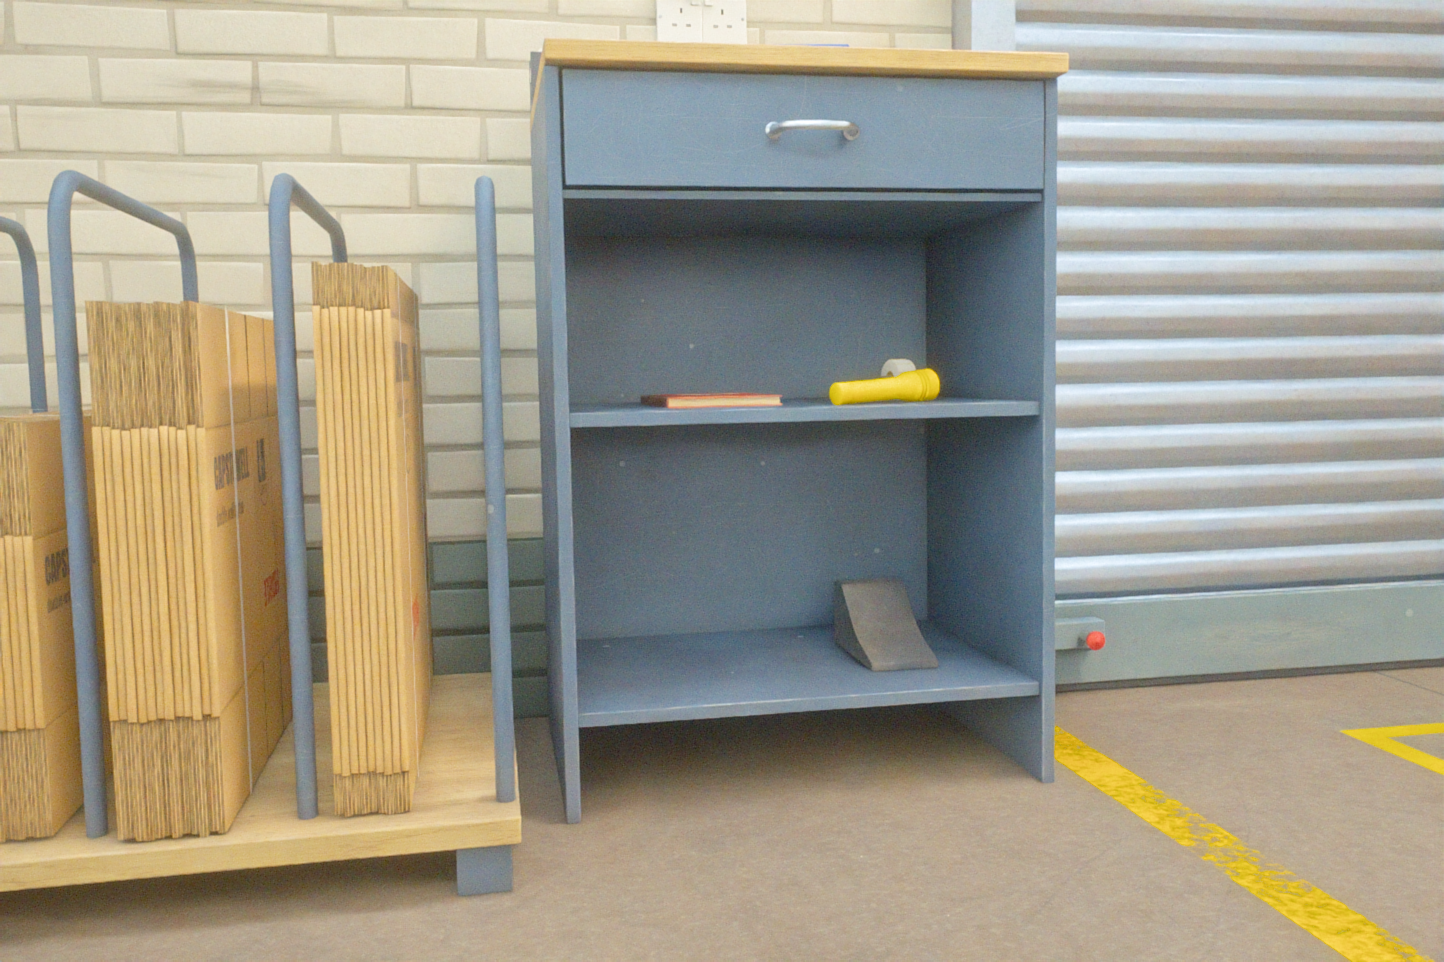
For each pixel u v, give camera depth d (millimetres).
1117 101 2106
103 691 1500
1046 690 1690
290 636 1347
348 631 1338
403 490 1426
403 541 1397
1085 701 2107
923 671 1768
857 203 1629
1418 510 2281
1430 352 2255
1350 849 1459
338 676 1341
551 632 1824
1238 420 2207
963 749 1857
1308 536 2242
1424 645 2279
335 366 1313
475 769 1522
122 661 1281
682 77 1526
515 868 1445
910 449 2098
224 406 1381
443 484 2008
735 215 1733
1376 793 1644
